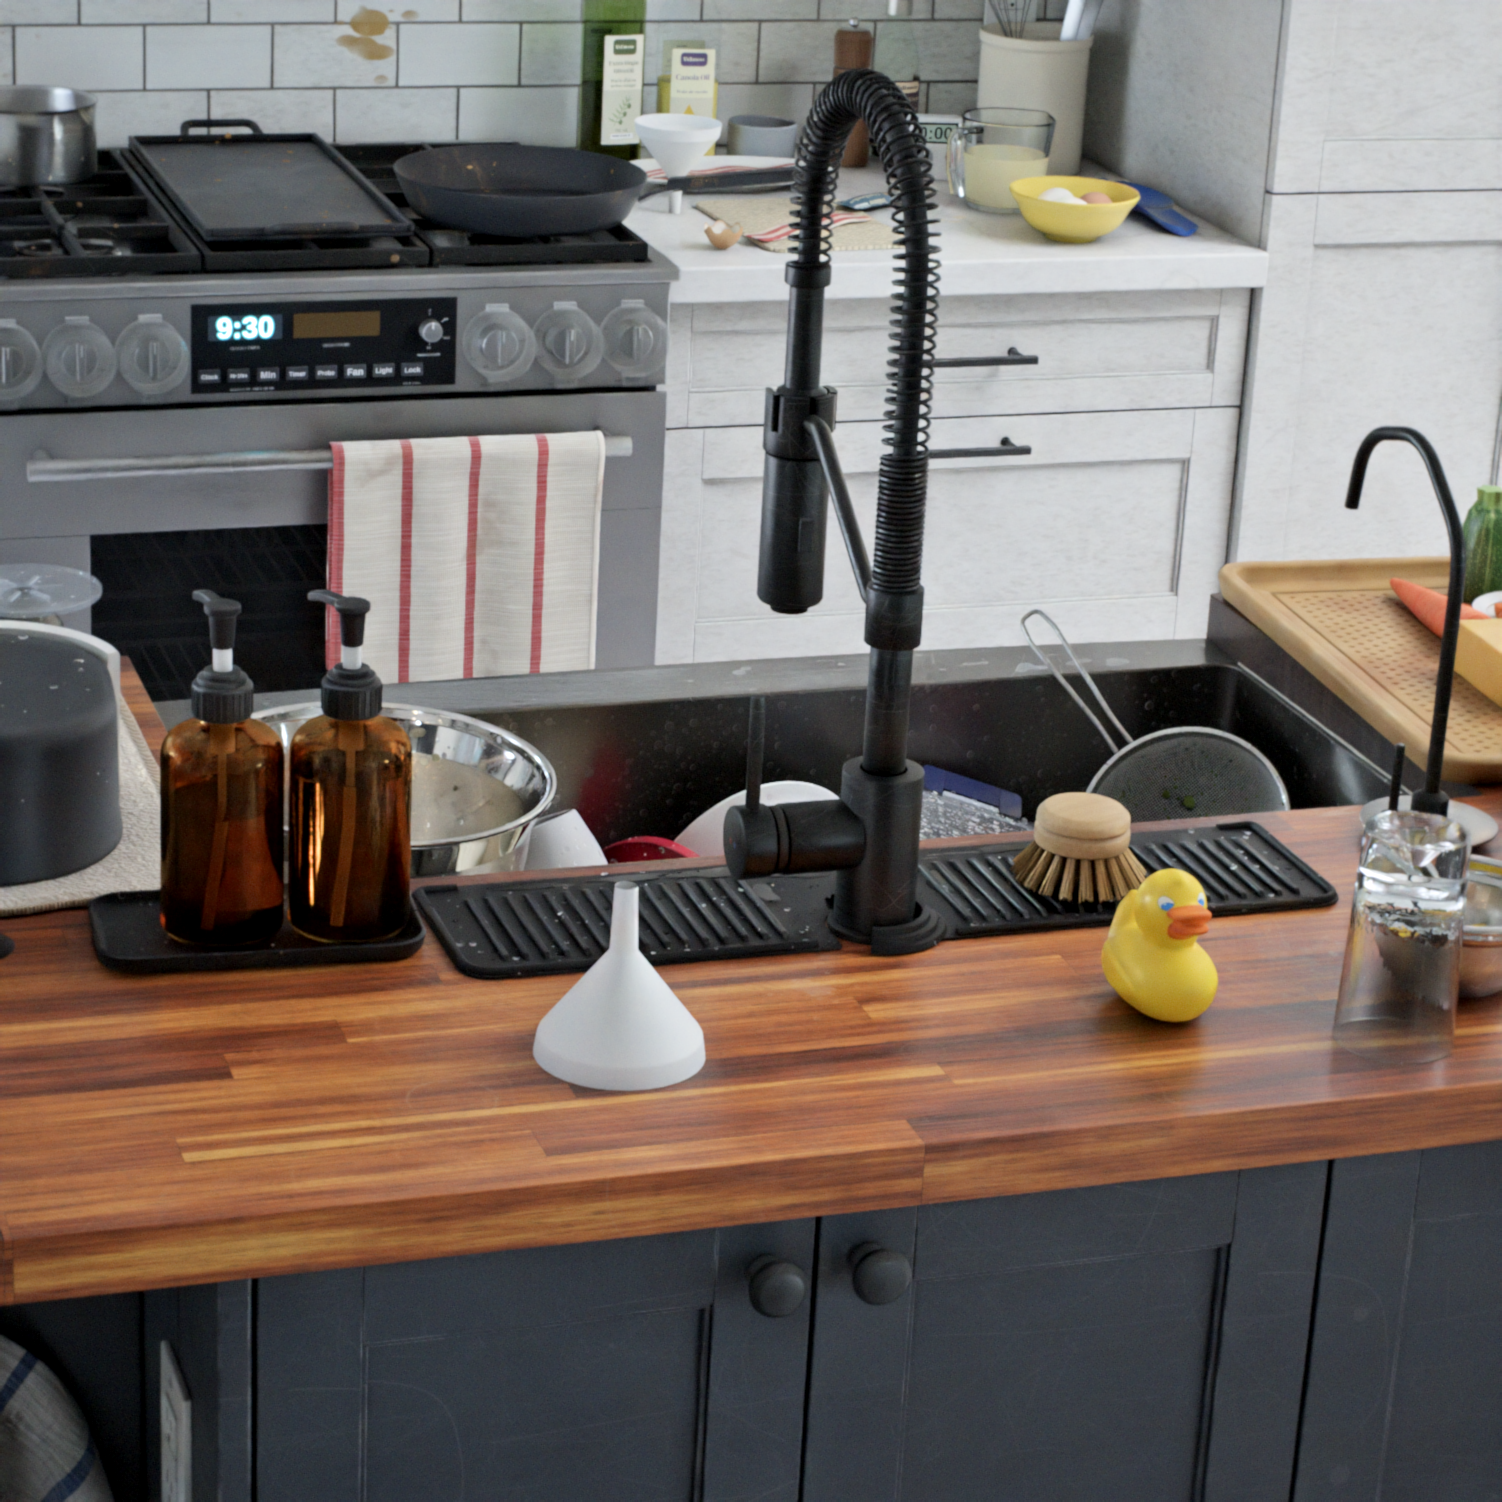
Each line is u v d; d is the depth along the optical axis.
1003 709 2.960
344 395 3.969
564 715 2.841
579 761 2.858
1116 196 4.326
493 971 2.266
